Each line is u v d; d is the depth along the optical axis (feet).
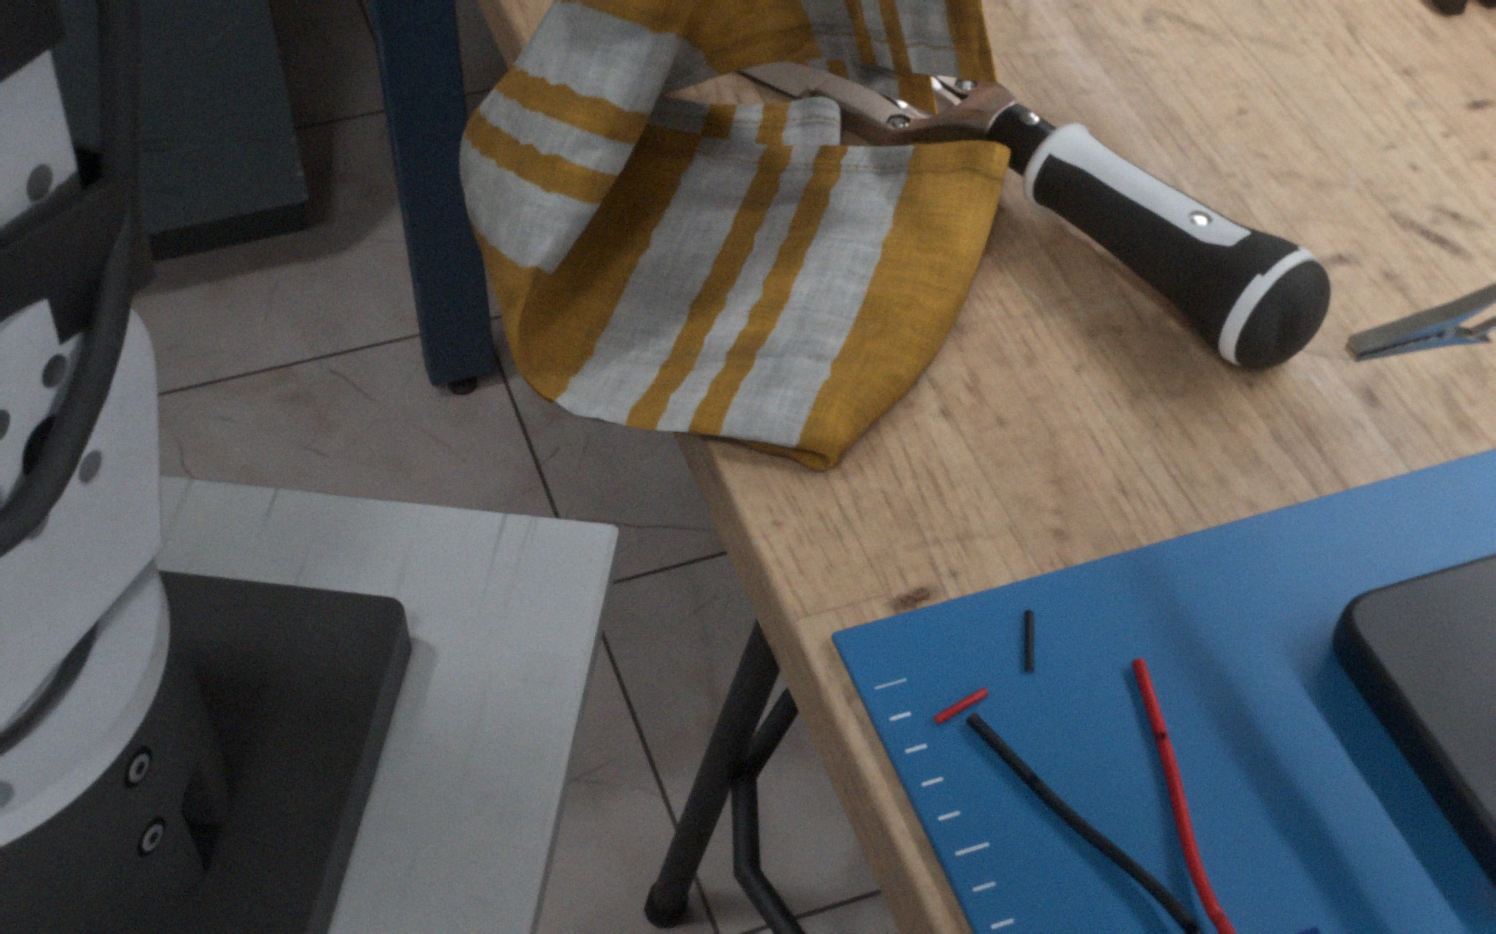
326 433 4.999
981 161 1.891
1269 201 1.974
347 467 4.921
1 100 0.927
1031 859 1.451
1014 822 1.472
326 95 5.938
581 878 4.144
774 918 3.380
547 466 4.931
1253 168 2.008
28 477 1.011
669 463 4.942
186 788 1.287
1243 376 1.806
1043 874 1.443
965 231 1.858
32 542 1.049
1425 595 1.565
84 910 1.178
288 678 1.403
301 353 5.192
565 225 1.692
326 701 1.389
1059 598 1.617
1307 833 1.469
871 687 1.554
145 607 1.168
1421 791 1.494
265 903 1.281
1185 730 1.530
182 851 1.247
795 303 1.818
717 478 1.735
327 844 1.312
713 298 1.842
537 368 1.746
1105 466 1.729
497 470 4.920
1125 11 2.191
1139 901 1.429
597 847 4.195
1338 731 1.531
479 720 1.438
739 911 4.096
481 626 1.496
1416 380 1.805
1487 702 1.496
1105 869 1.446
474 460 4.942
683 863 3.842
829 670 1.577
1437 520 1.678
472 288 4.815
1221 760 1.511
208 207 5.096
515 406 5.070
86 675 1.134
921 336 1.781
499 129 1.818
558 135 1.689
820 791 4.295
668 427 1.712
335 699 1.391
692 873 3.888
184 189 5.027
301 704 1.388
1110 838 1.464
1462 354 1.829
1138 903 1.427
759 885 3.418
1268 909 1.425
